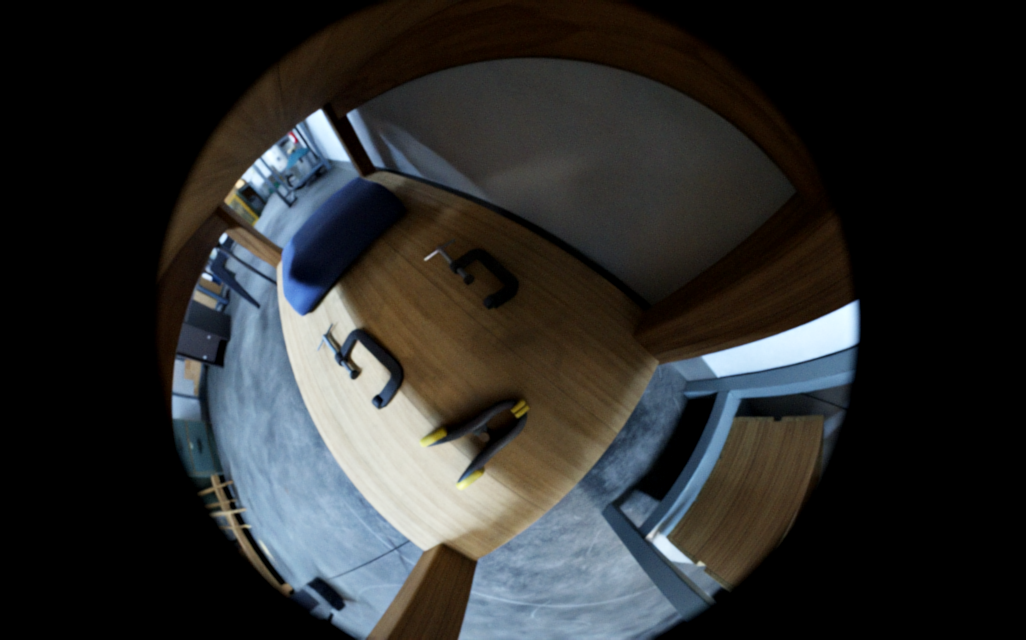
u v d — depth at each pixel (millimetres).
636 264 258
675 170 108
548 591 155
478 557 151
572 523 249
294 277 241
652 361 244
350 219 286
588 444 214
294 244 300
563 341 261
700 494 130
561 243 348
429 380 251
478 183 351
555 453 213
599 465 294
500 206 378
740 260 79
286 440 293
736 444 130
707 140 55
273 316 448
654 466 275
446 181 410
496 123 192
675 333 178
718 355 216
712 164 69
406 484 199
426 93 165
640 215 189
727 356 197
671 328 179
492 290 290
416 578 80
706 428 196
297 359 264
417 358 261
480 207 355
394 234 346
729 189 72
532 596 149
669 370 344
